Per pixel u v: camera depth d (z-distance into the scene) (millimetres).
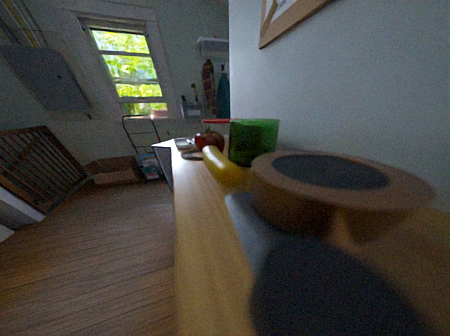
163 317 617
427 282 73
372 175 96
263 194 100
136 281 753
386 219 68
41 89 1245
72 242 996
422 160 129
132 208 1333
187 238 103
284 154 143
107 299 683
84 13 1143
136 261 855
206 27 1410
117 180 1705
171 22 1318
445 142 115
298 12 187
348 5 147
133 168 1792
